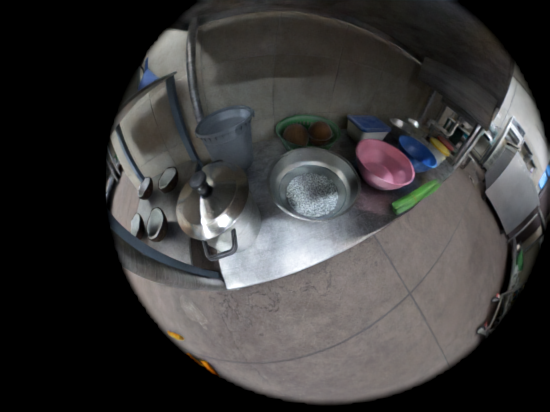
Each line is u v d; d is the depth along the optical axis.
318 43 0.380
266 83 0.442
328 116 0.728
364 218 0.434
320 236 0.374
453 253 0.540
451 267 0.480
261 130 0.604
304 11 0.217
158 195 0.271
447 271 0.465
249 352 0.147
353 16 0.263
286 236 0.355
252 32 0.233
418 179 0.624
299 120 0.619
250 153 0.455
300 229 0.376
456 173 1.161
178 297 0.167
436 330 0.230
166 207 0.265
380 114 0.884
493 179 0.897
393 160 0.593
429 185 0.575
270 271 0.284
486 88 0.208
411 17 0.128
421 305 0.356
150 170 0.295
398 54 0.515
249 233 0.283
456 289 0.380
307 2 0.166
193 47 0.115
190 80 0.200
